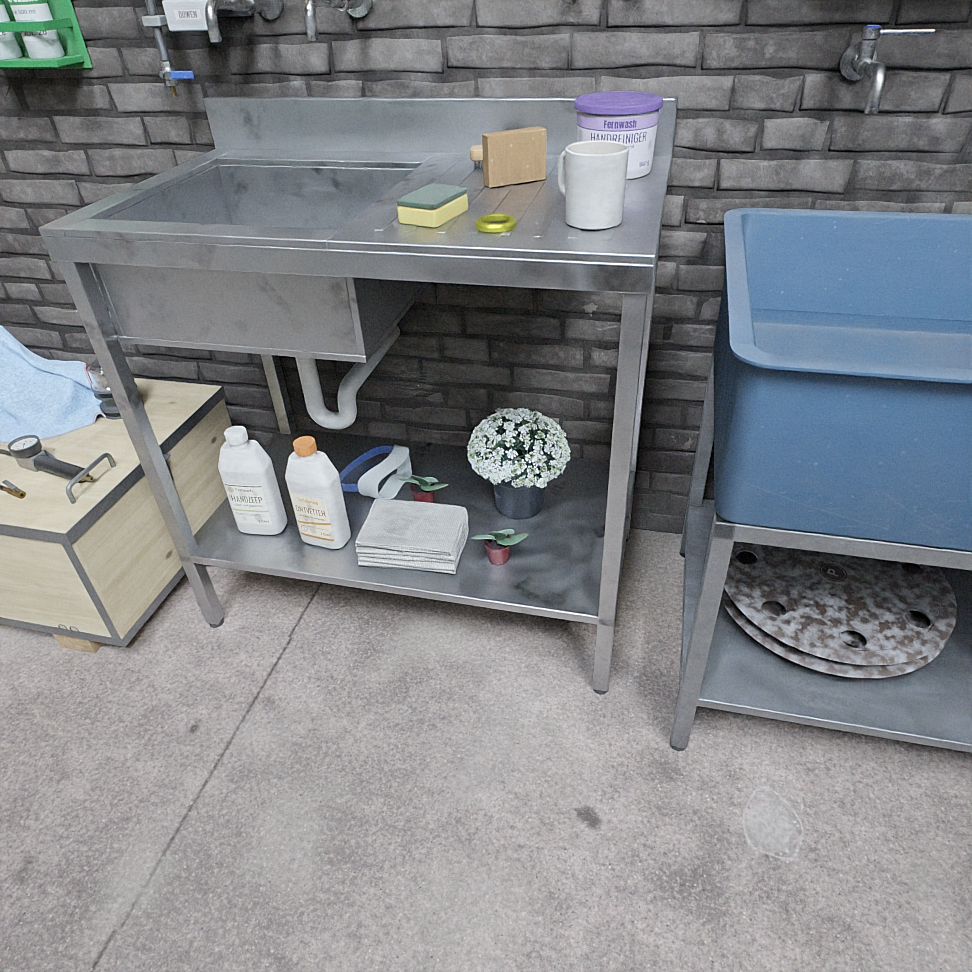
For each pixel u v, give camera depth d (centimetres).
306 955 107.4
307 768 131.8
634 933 108.1
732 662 127.5
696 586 142.6
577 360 156.7
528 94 127.3
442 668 148.8
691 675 118.6
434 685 145.5
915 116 116.5
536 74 125.4
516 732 136.2
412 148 135.5
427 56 127.5
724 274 138.2
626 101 111.2
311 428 186.5
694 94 121.4
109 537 141.5
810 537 96.5
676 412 158.6
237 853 119.9
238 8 118.7
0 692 148.1
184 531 143.5
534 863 116.8
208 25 113.1
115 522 142.7
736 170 126.8
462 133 131.8
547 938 108.0
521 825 121.9
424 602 163.8
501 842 119.7
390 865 117.4
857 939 106.3
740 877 113.9
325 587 168.8
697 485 159.1
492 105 127.8
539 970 104.7
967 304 125.5
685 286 141.3
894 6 108.9
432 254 94.5
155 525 154.5
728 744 132.5
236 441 137.4
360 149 137.9
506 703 141.4
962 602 136.7
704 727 135.5
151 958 107.8
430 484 155.4
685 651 129.8
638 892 112.7
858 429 85.3
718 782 126.7
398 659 151.1
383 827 122.5
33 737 139.3
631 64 120.9
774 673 125.3
